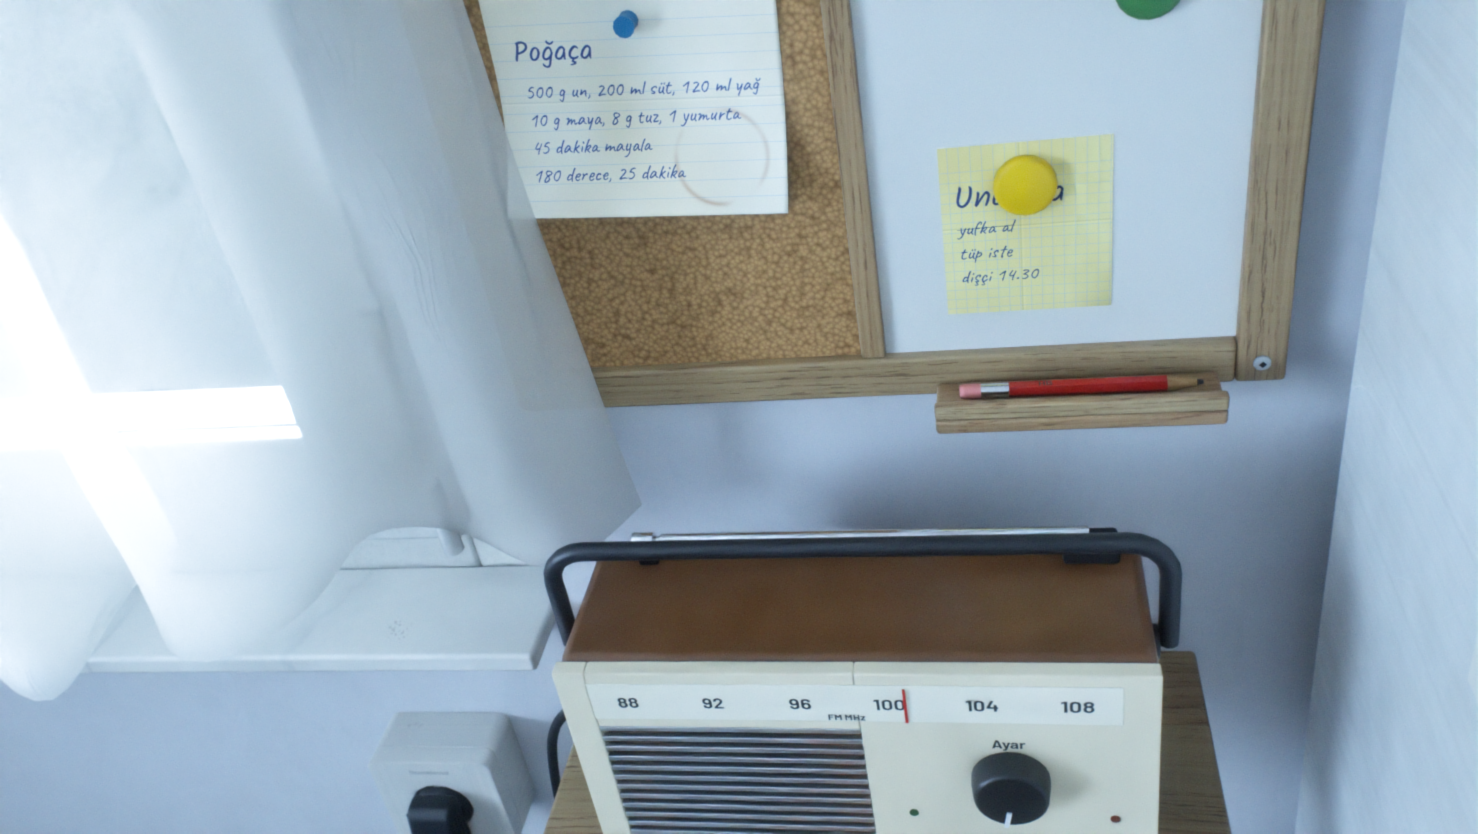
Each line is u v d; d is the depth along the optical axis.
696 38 0.552
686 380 0.648
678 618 0.584
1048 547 0.537
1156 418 0.580
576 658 0.574
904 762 0.566
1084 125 0.549
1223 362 0.597
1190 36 0.522
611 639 0.579
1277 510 0.660
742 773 0.590
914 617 0.562
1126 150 0.553
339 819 0.936
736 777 0.589
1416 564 0.483
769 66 0.555
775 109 0.564
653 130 0.576
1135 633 0.535
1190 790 0.645
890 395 0.636
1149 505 0.670
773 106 0.564
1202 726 0.677
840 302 0.617
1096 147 0.554
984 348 0.619
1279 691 0.730
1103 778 0.552
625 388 0.657
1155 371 0.605
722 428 0.682
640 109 0.573
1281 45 0.513
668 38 0.554
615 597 0.603
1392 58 0.525
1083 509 0.677
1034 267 0.590
